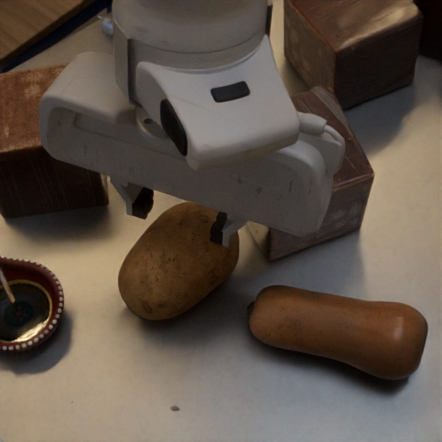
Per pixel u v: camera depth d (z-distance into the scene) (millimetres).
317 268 682
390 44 715
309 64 753
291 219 544
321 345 607
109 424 618
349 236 697
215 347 649
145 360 645
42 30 1078
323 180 521
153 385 634
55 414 623
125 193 600
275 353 644
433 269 678
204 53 445
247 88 454
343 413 617
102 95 528
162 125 466
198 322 660
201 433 612
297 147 507
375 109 768
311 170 508
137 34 446
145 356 647
